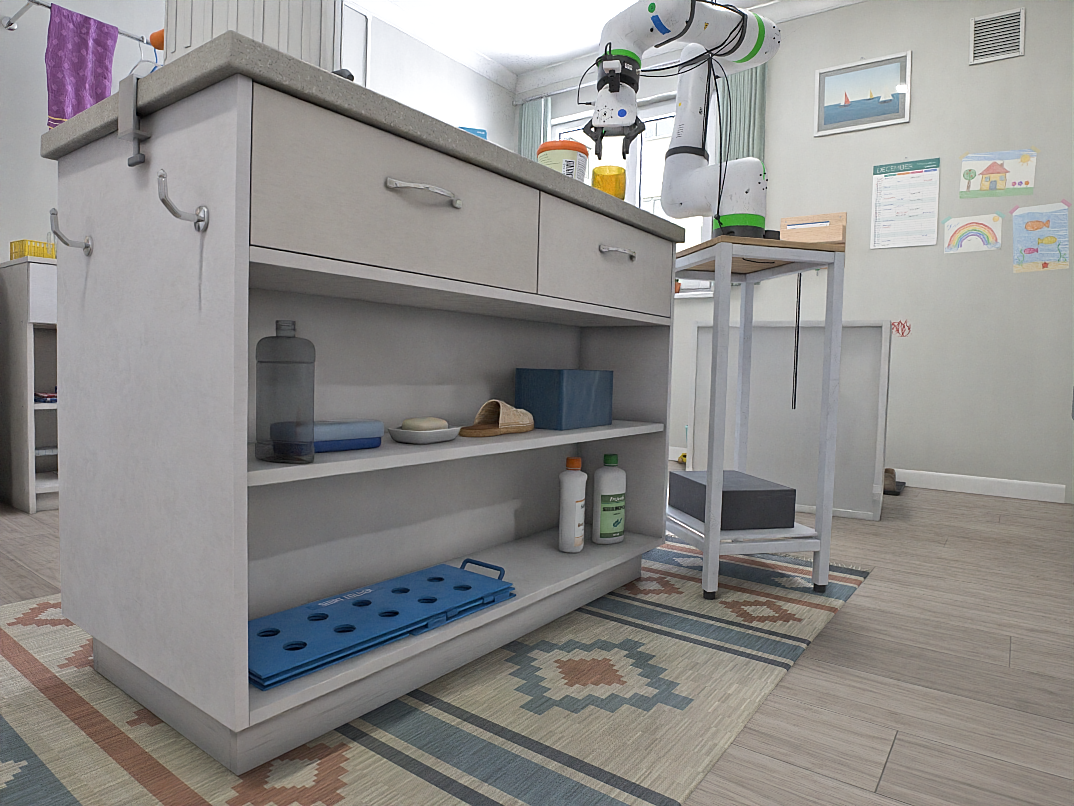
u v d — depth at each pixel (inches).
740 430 80.19
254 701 32.82
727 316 61.06
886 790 34.02
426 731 38.55
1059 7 114.79
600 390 62.40
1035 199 118.11
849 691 44.99
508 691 43.69
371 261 36.39
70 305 41.88
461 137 40.54
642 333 68.75
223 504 31.13
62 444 43.29
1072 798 33.22
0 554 69.47
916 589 67.13
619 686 44.78
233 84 29.83
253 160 30.53
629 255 59.47
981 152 122.82
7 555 69.24
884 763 36.47
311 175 33.06
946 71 125.69
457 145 40.30
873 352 99.18
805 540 64.59
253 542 43.10
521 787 33.55
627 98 60.48
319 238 33.65
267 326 43.13
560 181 49.17
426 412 55.09
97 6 102.63
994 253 122.16
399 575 53.53
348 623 41.11
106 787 32.08
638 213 59.02
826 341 64.32
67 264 42.06
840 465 101.89
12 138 94.93
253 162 30.54
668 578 68.64
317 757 35.53
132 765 33.99
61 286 42.76
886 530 92.94
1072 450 115.94
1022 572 73.59
